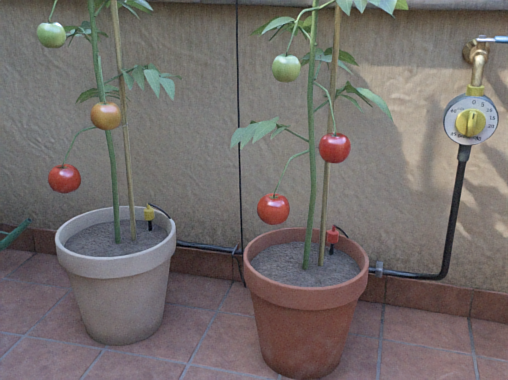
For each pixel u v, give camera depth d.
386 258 1.434
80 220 1.365
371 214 1.399
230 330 1.372
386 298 1.468
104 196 1.578
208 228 1.533
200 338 1.345
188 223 1.543
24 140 1.572
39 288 1.535
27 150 1.583
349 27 1.246
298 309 1.103
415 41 1.223
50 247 1.683
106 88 1.260
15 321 1.406
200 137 1.436
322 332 1.151
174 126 1.442
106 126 1.068
